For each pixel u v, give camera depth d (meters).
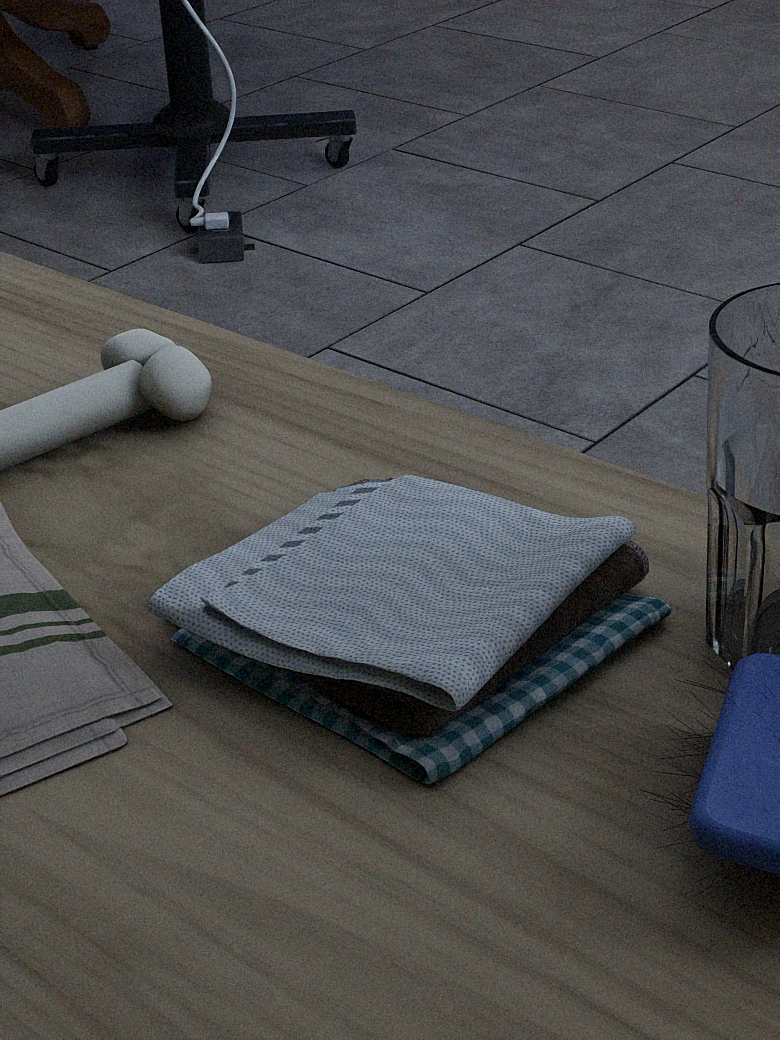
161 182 2.896
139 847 0.524
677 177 2.827
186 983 0.475
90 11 3.569
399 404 0.775
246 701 0.586
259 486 0.715
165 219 2.744
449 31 3.654
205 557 0.667
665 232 2.619
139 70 3.484
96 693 0.585
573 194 2.780
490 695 0.575
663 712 0.573
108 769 0.557
